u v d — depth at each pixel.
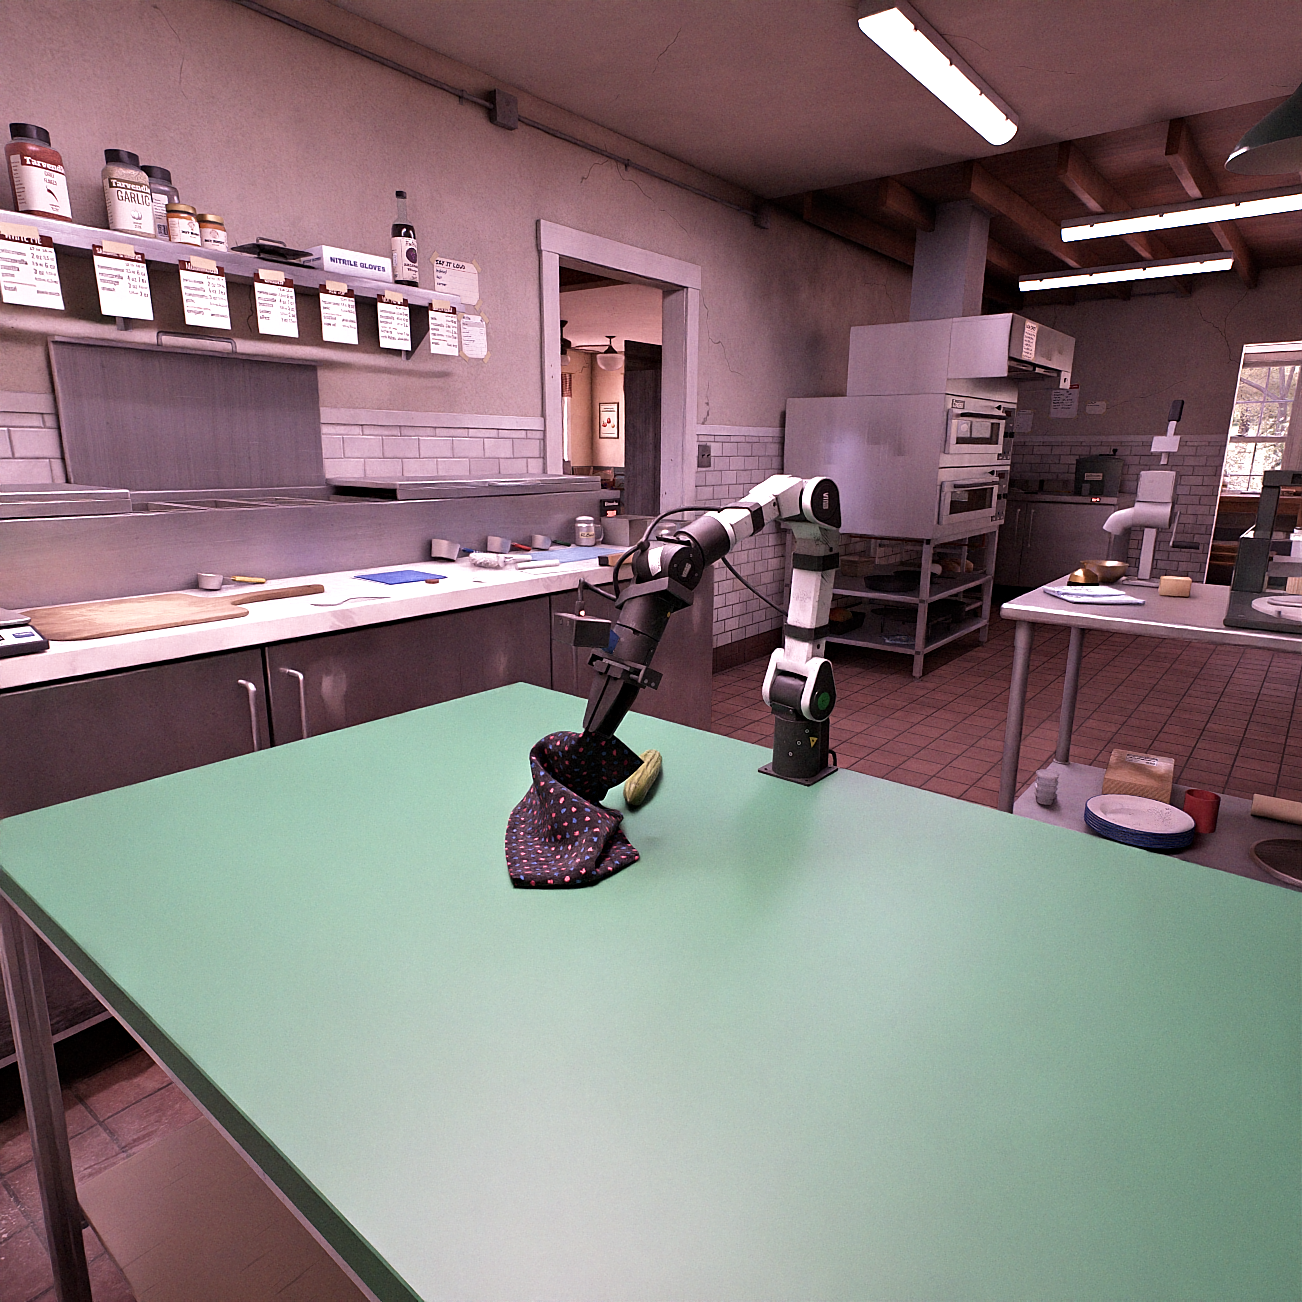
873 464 4.677
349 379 2.851
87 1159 1.578
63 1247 1.217
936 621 5.057
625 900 0.922
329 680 1.951
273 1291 1.097
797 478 1.140
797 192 4.474
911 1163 0.592
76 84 2.169
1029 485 7.414
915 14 2.619
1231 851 2.261
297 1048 0.697
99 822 1.102
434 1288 0.503
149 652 1.623
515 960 0.814
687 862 1.007
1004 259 5.672
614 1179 0.576
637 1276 0.511
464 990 0.770
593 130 3.547
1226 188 4.421
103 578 1.988
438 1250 0.526
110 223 2.141
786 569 5.161
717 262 4.344
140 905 0.908
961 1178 0.581
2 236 1.872
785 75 3.080
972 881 0.972
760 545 5.095
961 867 1.004
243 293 2.547
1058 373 4.966
